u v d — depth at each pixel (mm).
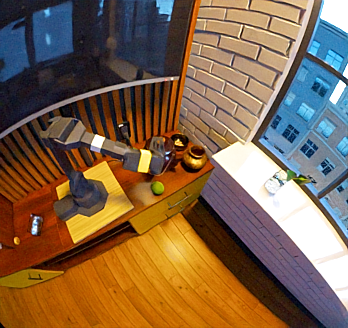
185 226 1129
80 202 497
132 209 618
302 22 213
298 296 588
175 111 918
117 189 653
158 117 885
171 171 804
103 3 204
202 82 729
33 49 162
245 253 1012
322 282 257
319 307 366
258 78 479
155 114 815
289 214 457
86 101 509
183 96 915
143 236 1011
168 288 767
